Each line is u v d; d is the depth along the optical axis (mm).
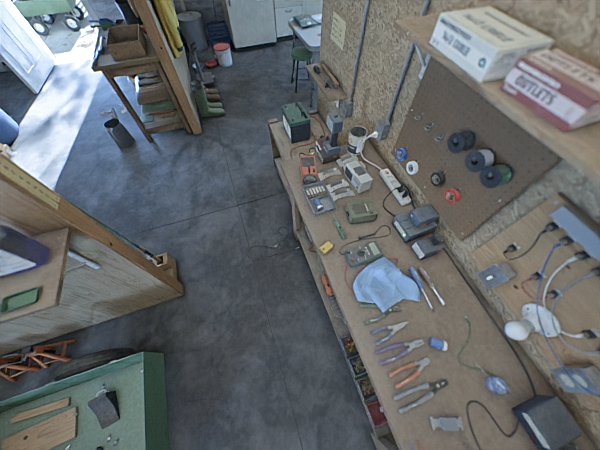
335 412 1580
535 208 766
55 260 943
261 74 3763
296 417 1568
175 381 1672
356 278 1104
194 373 1697
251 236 2266
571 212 668
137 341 1804
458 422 840
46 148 2905
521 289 887
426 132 1096
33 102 3398
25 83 3359
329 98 1708
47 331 1697
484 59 622
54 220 975
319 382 1666
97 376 1419
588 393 726
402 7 1055
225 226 2324
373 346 978
